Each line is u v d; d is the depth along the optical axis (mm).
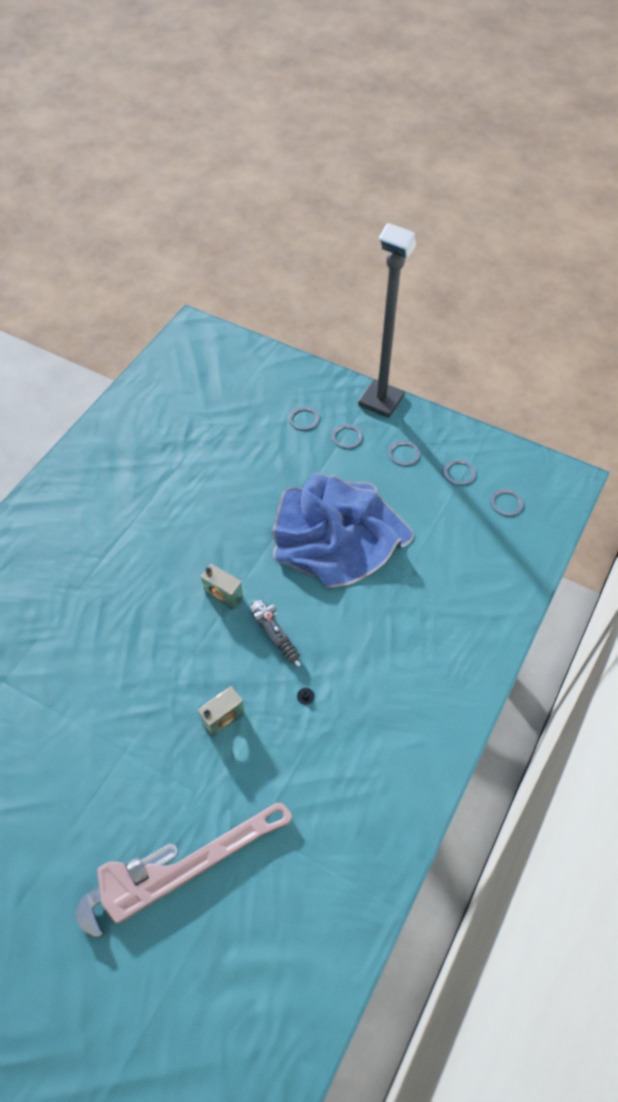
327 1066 904
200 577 1237
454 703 1130
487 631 1189
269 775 1077
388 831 1039
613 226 2859
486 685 1144
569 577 2103
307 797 1061
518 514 1299
